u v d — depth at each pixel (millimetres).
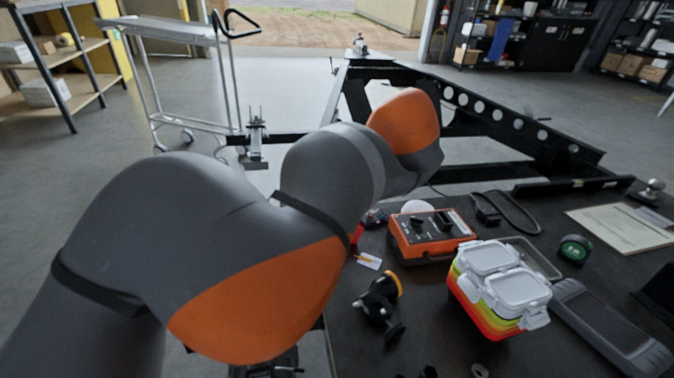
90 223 247
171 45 4845
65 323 237
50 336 234
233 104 3358
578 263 920
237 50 5590
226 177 269
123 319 259
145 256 227
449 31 5783
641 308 813
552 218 1112
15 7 2027
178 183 245
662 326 774
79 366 239
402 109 491
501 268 656
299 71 4696
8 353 235
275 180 2197
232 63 1964
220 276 223
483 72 5600
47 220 1705
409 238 841
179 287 219
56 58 2468
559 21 5394
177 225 229
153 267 225
